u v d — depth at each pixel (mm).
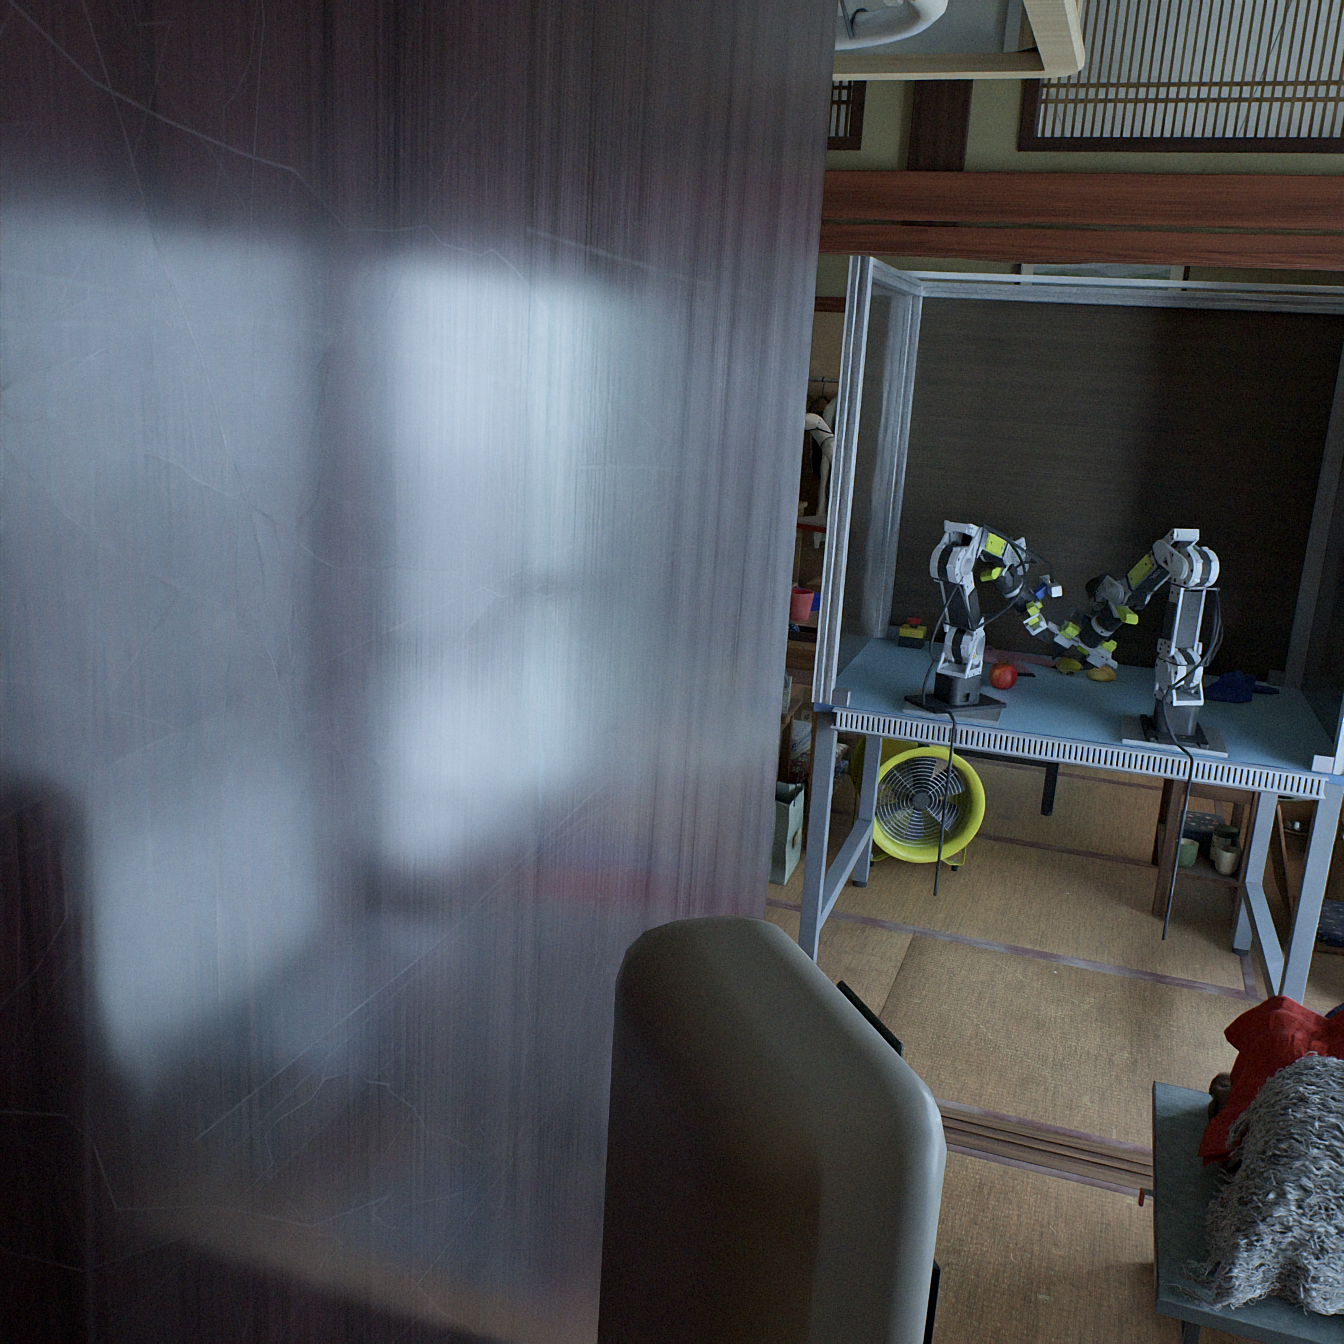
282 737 165
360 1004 193
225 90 140
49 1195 137
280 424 156
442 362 191
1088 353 3474
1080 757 2843
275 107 148
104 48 123
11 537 121
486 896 230
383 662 186
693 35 269
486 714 220
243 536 153
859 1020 144
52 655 127
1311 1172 1735
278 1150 177
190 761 149
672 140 265
